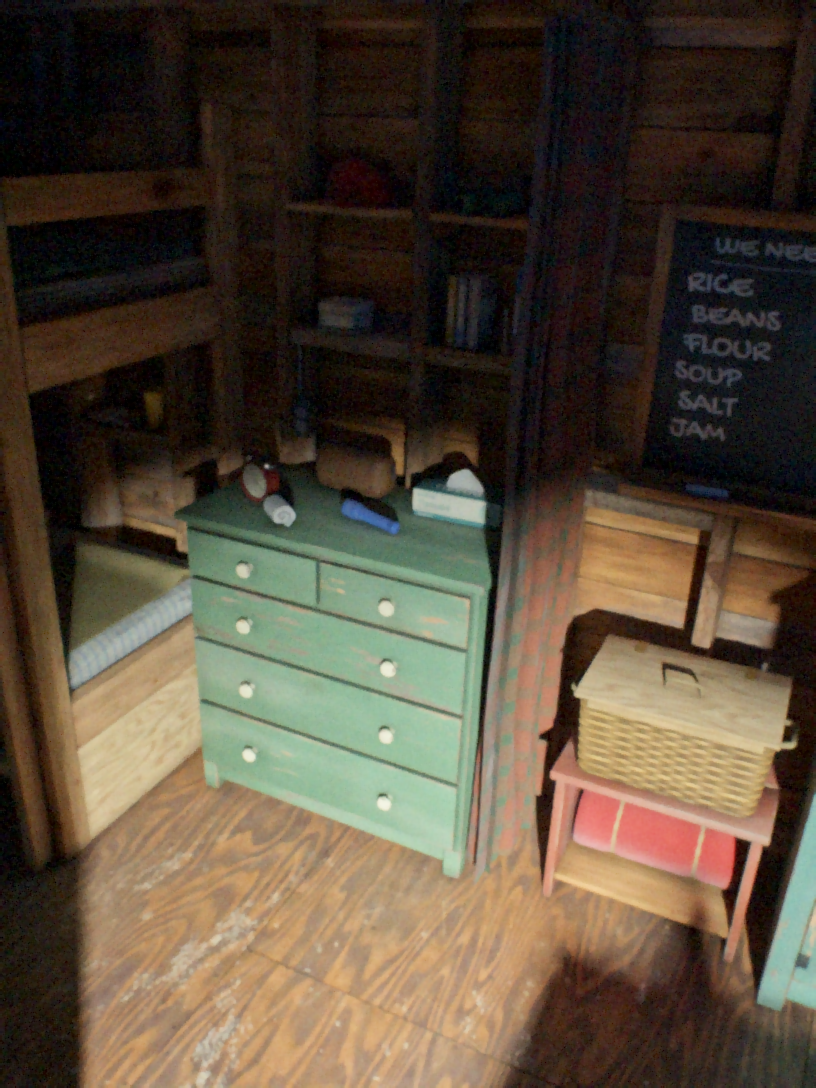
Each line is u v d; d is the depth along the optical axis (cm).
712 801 206.8
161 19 240.8
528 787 239.3
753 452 210.6
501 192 231.3
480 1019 203.4
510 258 235.4
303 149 241.4
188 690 275.8
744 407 207.9
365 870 243.4
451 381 255.6
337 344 249.4
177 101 253.0
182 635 266.6
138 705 255.7
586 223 186.3
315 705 238.1
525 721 223.9
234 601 237.4
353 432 274.9
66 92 268.1
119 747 252.0
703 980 214.4
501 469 258.0
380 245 249.7
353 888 237.5
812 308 194.4
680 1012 206.3
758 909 234.8
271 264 266.5
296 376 262.2
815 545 227.7
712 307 203.2
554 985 212.2
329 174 248.6
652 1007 207.4
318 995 207.7
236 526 227.9
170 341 235.0
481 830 220.5
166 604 267.5
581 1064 194.0
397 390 263.5
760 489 211.8
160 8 233.8
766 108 198.4
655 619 254.0
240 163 259.1
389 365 261.7
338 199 225.2
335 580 220.4
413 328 237.7
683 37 200.4
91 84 271.1
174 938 220.8
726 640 247.1
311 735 266.8
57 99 265.9
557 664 246.0
